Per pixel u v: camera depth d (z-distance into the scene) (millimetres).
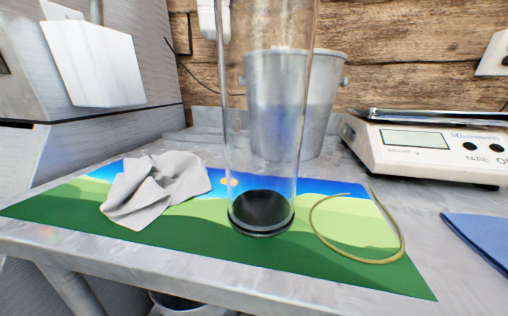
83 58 327
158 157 360
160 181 307
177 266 187
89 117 413
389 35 592
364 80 659
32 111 344
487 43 555
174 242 214
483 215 261
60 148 368
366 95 678
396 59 608
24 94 331
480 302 163
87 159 419
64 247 205
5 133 367
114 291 522
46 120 347
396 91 654
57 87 354
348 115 538
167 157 358
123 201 276
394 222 251
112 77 363
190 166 349
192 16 679
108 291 503
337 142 619
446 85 621
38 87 328
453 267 194
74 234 223
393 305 159
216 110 757
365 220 258
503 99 609
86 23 311
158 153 482
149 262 191
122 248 206
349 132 510
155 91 601
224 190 321
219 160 448
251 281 175
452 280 181
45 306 368
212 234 227
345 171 408
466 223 244
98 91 350
